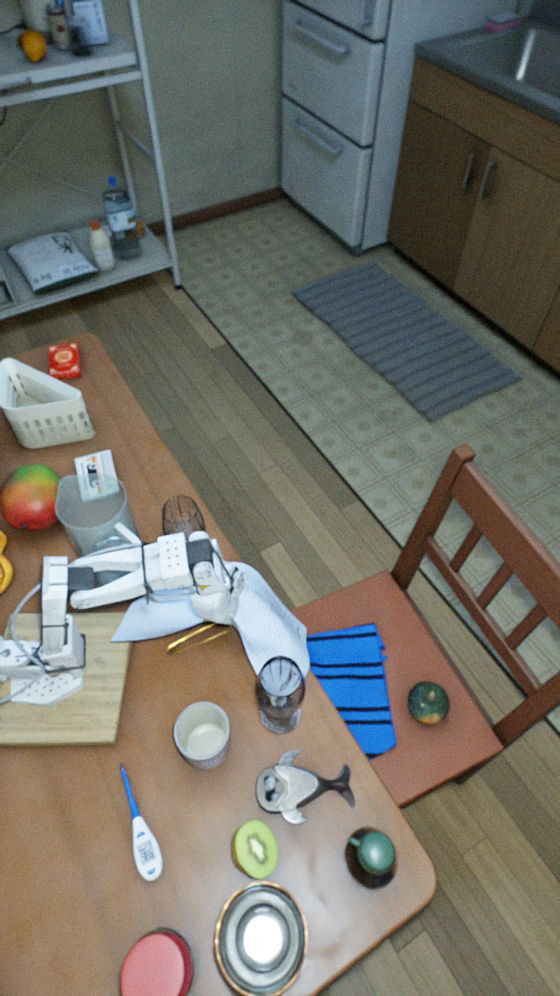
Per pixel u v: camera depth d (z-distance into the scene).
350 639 1.145
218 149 2.708
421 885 0.691
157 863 0.690
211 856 0.707
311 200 2.784
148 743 0.783
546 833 1.338
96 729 0.778
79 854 0.709
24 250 2.387
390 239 2.637
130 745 0.782
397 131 2.362
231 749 0.779
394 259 2.718
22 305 2.276
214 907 0.678
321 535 1.814
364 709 1.073
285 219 2.927
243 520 1.847
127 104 2.392
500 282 2.196
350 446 2.033
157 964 0.581
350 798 0.742
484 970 1.197
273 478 1.948
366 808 0.738
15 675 0.791
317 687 0.828
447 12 2.129
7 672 0.773
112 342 2.362
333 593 1.216
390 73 2.175
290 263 2.698
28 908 0.678
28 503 0.924
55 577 0.626
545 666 1.568
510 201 2.017
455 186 2.196
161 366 2.277
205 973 0.644
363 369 2.269
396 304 2.502
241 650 0.860
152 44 2.295
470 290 2.343
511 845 1.324
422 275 2.642
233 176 2.835
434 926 1.238
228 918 0.590
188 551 0.648
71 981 0.641
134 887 0.689
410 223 2.484
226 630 0.854
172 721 0.800
